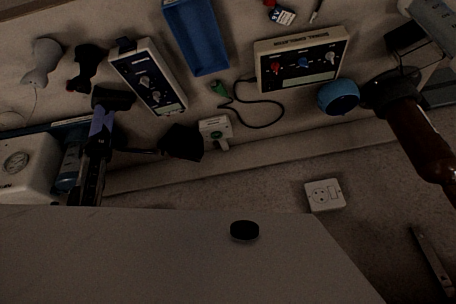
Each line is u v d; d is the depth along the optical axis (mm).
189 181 875
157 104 604
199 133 778
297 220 58
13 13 441
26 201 627
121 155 864
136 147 831
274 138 865
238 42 527
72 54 508
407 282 602
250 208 779
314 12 480
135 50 475
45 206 65
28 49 488
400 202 694
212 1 447
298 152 818
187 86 620
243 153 861
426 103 805
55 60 472
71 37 476
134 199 886
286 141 849
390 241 652
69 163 607
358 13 499
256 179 824
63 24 454
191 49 526
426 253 612
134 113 684
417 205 682
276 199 776
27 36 466
